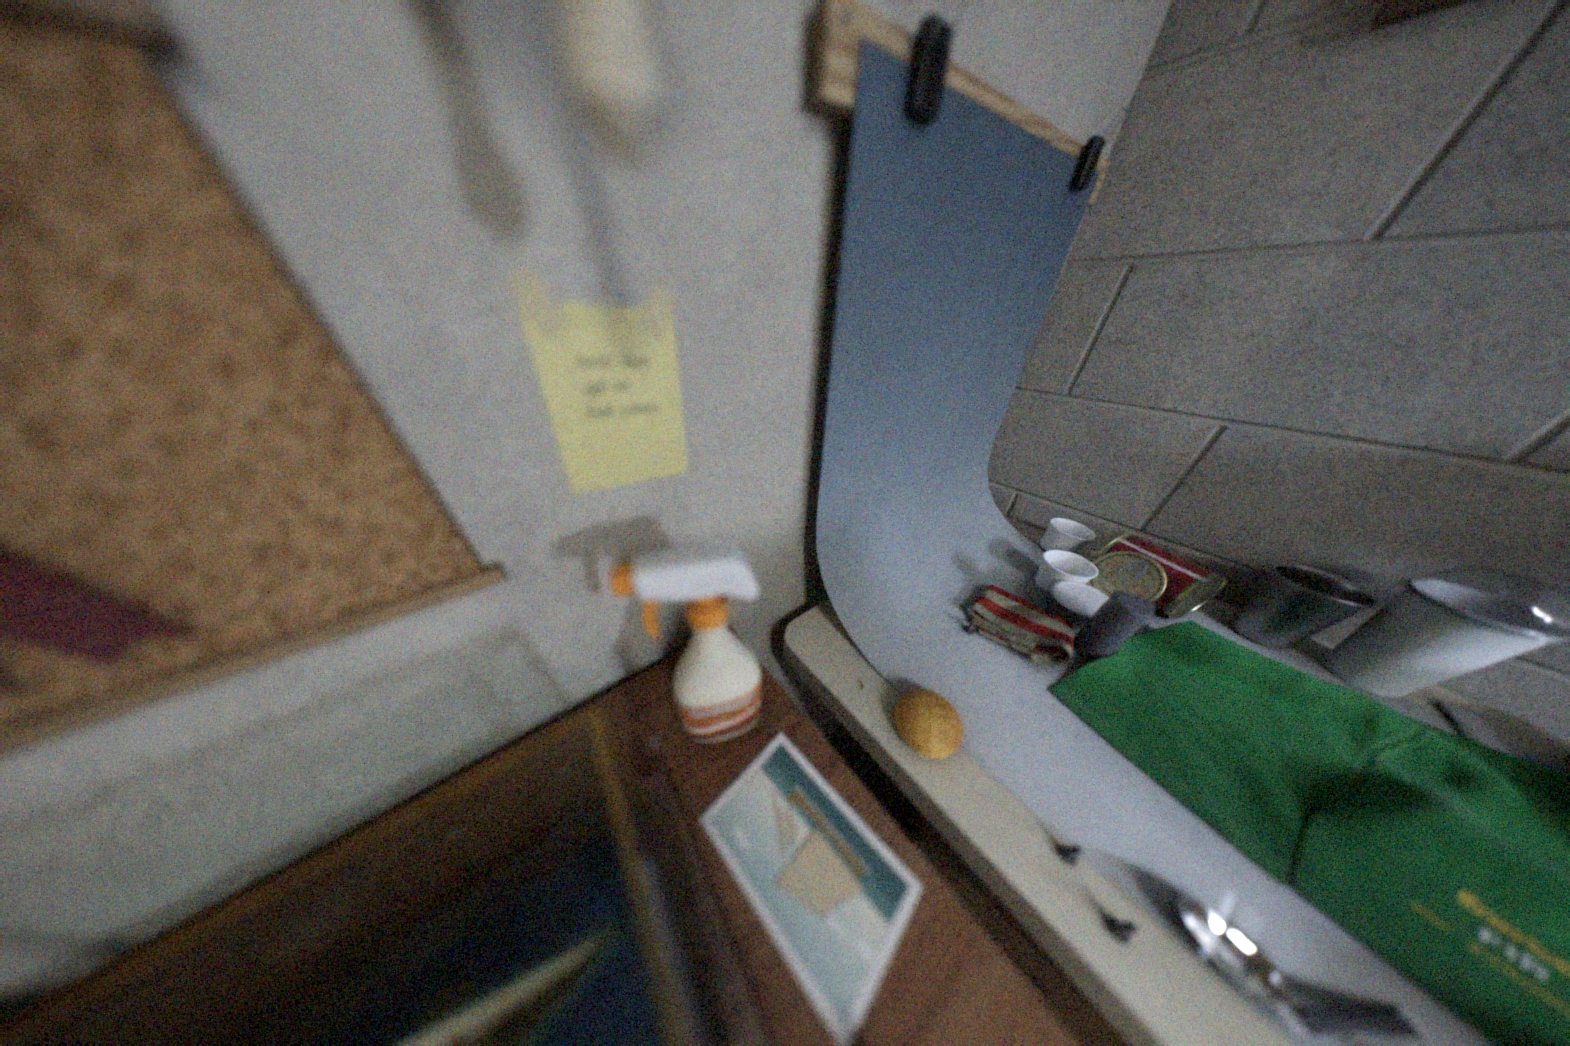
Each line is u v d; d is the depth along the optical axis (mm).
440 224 172
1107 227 523
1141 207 492
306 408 166
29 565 143
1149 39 430
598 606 337
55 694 162
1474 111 325
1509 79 310
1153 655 462
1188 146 447
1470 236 343
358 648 235
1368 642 415
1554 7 291
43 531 141
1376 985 243
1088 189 462
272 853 264
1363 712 374
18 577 141
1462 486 386
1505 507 372
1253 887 283
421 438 204
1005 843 308
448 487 223
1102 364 579
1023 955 605
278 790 247
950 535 630
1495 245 335
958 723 367
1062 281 583
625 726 348
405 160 157
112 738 187
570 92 176
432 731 295
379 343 178
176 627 173
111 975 117
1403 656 393
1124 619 413
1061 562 589
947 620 518
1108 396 587
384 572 214
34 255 117
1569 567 358
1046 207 424
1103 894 281
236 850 249
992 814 326
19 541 139
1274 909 273
